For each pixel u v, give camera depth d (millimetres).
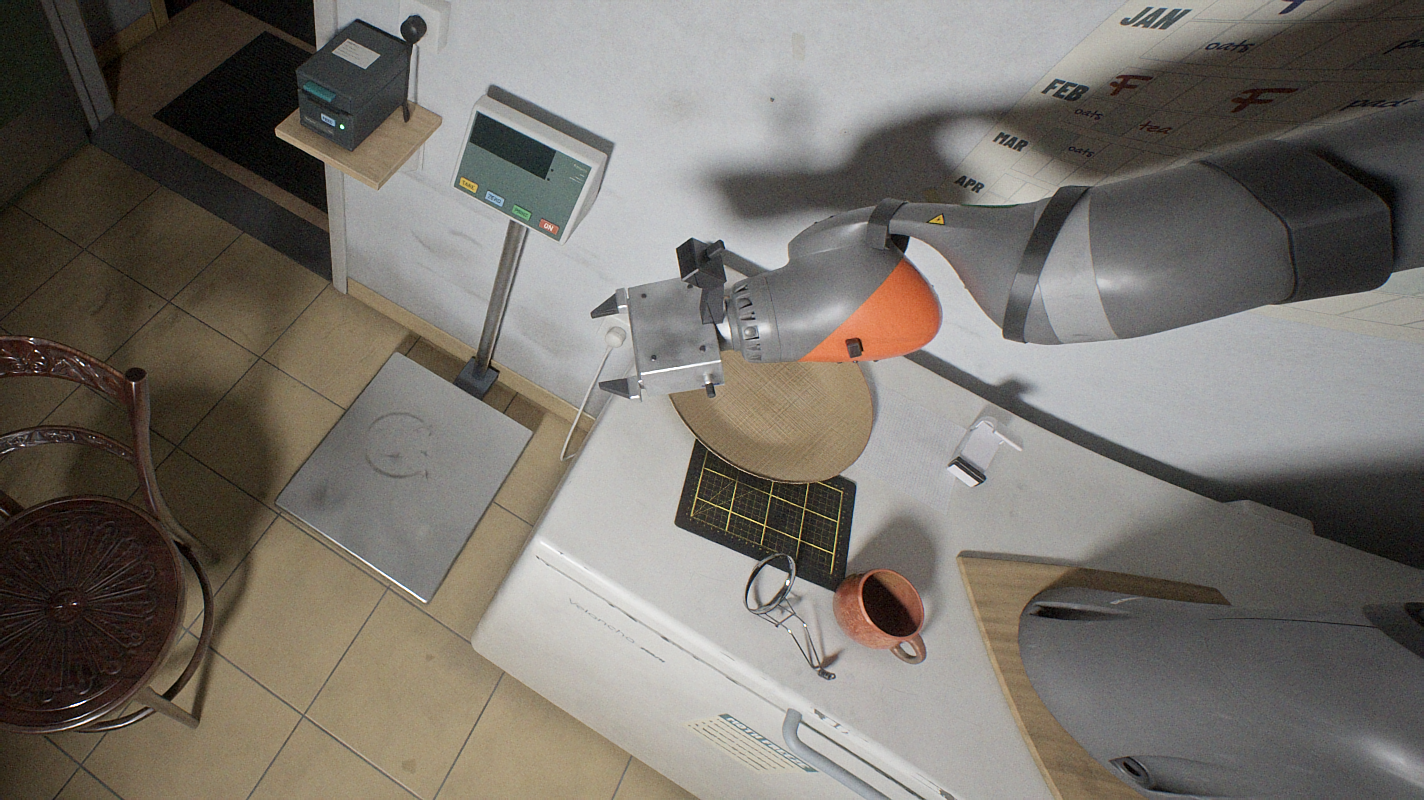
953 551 1040
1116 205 607
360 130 1372
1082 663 907
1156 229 588
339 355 2095
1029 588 1012
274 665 1663
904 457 1112
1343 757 788
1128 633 887
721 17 1044
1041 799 892
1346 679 787
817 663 942
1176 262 582
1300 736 798
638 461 1068
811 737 979
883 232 736
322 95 1293
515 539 1866
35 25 2025
